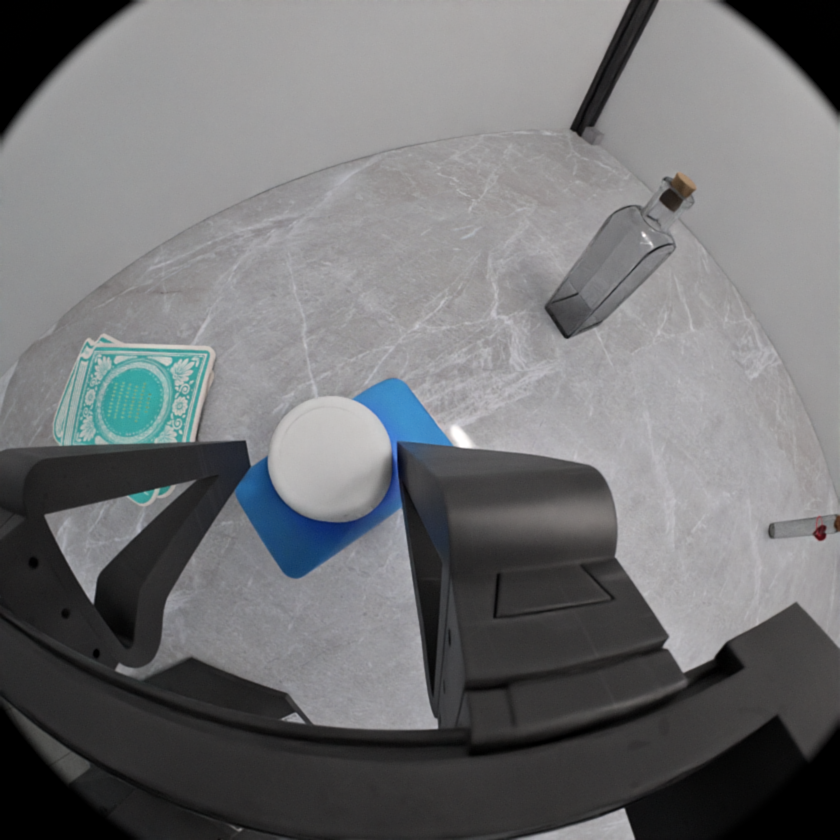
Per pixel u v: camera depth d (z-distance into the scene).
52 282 0.211
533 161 0.407
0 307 0.169
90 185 0.172
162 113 0.168
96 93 0.107
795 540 0.293
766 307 0.371
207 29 0.122
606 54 0.303
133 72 0.115
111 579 0.054
